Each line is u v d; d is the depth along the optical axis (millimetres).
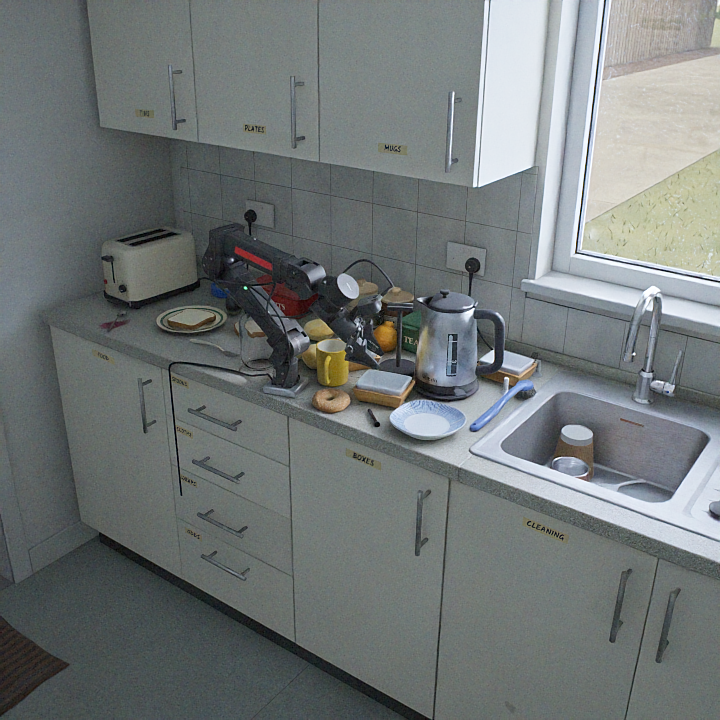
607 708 1731
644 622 1605
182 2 2125
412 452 1784
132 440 2457
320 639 2240
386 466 1875
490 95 1766
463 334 1932
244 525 2269
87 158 2535
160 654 2440
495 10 1692
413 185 2260
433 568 1895
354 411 1933
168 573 2714
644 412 1943
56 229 2510
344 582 2099
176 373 2183
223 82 2135
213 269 1962
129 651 2448
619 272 2105
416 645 2019
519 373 2032
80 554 2855
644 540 1518
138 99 2343
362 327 1884
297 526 2134
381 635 2084
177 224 2891
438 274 2310
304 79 1981
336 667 2346
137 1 2218
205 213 2779
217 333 2338
